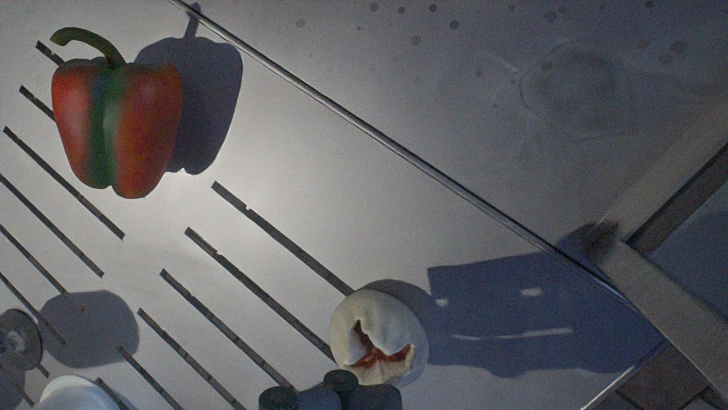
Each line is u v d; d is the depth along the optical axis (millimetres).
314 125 247
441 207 224
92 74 220
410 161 228
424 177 226
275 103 255
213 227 281
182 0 273
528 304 213
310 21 242
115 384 331
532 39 201
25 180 347
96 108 221
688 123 182
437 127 221
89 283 331
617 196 194
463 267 223
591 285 202
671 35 181
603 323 201
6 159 354
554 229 205
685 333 128
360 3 230
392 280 238
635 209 189
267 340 274
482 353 224
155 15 282
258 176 264
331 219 249
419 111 224
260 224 362
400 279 237
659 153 187
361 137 237
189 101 278
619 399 918
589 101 195
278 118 255
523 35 202
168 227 296
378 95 231
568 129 199
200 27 270
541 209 207
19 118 343
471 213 219
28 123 339
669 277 148
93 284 329
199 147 279
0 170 358
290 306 265
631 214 189
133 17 289
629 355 199
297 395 162
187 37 274
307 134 249
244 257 274
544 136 203
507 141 209
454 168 220
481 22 209
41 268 1592
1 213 363
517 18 202
